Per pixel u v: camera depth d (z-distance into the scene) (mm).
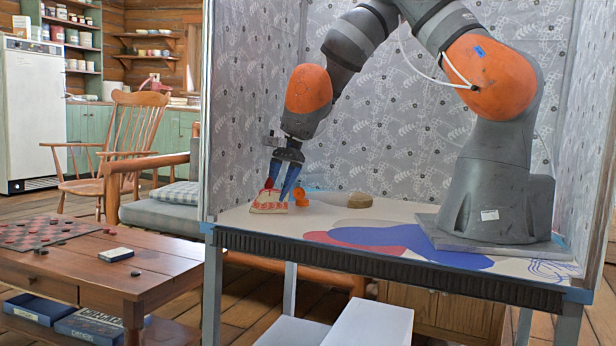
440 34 1107
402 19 1280
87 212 3803
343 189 1608
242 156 1292
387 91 1509
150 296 1402
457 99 1434
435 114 1463
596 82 1009
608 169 803
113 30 5741
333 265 980
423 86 1466
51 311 1766
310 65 1234
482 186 1048
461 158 1103
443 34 1100
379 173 1554
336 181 1613
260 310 2229
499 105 991
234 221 1139
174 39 5590
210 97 1069
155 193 2486
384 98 1515
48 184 4458
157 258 1562
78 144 3042
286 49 1490
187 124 4977
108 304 1379
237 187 1285
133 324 1332
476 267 914
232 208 1272
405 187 1528
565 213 1156
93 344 1558
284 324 1634
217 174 1176
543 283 858
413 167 1510
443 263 925
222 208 1220
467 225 1053
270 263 2112
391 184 1544
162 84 5777
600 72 985
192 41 5600
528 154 1063
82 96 5155
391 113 1513
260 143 1390
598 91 981
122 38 5726
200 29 5630
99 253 1521
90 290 1402
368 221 1224
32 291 1512
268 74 1387
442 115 1456
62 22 4849
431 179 1494
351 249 986
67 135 4772
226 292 2411
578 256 976
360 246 1001
